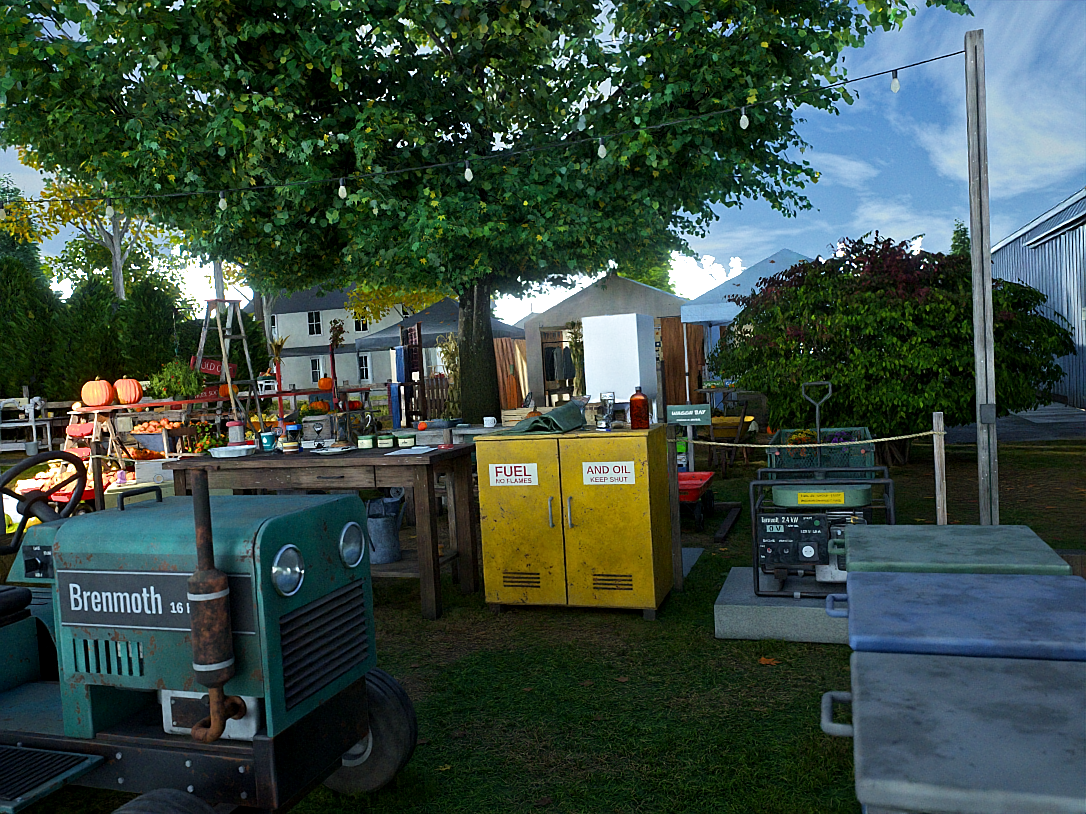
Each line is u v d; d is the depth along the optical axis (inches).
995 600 67.77
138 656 84.34
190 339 826.36
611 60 374.09
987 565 78.90
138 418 671.07
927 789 40.01
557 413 176.41
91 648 86.10
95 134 424.01
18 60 382.73
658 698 130.49
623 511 168.56
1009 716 46.89
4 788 82.58
